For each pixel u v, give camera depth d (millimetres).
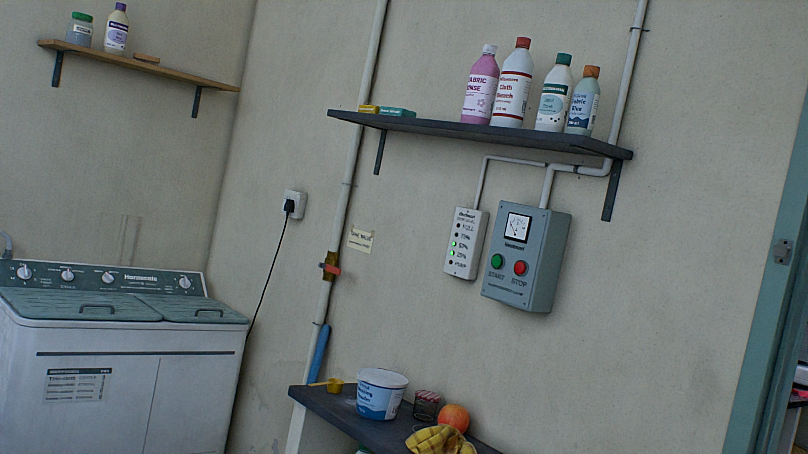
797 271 1443
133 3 2799
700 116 1593
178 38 2933
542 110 1767
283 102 2869
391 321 2263
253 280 2891
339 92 2598
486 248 2008
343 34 2618
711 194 1556
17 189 2655
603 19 1806
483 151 2055
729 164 1534
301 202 2663
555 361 1802
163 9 2875
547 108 1758
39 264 2658
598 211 1757
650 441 1597
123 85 2829
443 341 2090
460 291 2062
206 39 3008
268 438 2694
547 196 1856
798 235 1416
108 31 2629
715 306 1524
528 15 1986
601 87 1789
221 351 2686
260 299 2838
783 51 1477
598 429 1694
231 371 2729
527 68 1812
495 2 2083
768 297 1443
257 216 2921
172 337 2553
